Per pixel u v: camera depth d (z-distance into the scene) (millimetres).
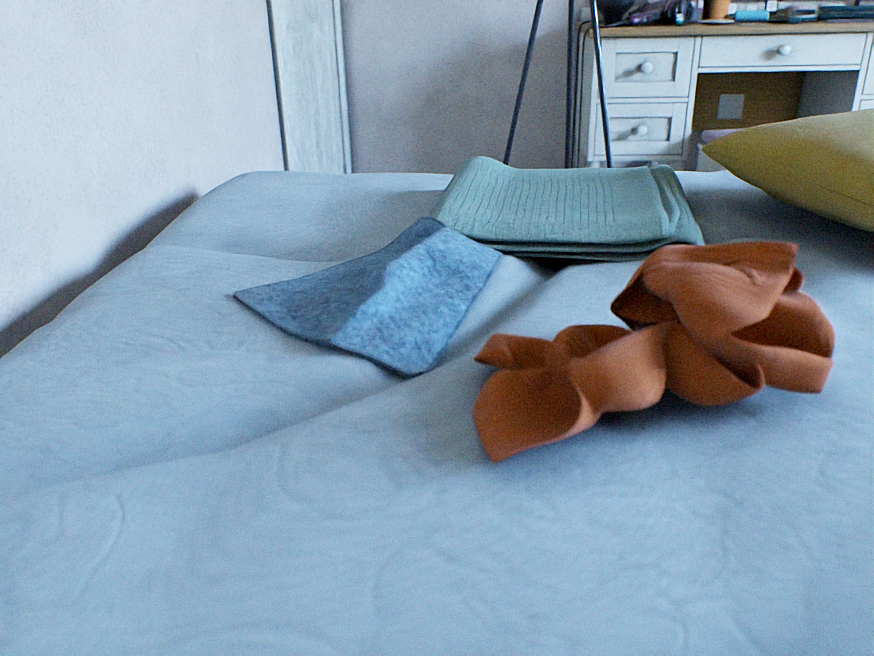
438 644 396
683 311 576
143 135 1241
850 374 625
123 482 506
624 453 540
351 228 1069
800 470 516
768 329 585
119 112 1161
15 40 908
